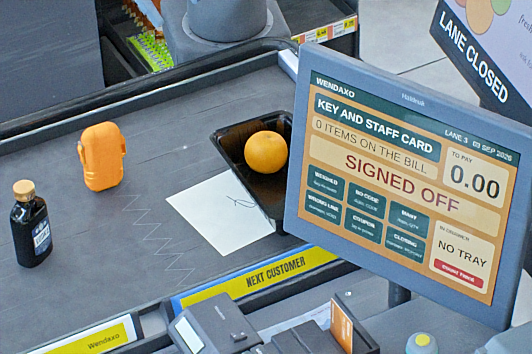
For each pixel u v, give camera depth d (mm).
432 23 1968
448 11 1923
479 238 1745
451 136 1708
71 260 2149
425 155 1744
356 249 1881
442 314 1933
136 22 3886
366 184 1822
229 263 2134
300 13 3898
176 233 2190
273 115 2315
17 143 2356
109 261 2145
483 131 1677
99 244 2176
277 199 2245
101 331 1970
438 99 1701
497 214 1713
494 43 1815
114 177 2264
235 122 2407
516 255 1722
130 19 3903
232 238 2177
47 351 1942
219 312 1929
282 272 2075
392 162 1781
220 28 2585
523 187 1675
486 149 1684
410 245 1818
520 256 1724
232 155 2307
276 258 2069
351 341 1824
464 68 1890
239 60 2541
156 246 2168
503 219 1710
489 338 1895
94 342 1968
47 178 2304
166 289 2094
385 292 2065
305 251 2086
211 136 2275
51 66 3478
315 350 1825
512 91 1778
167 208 2237
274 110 2430
